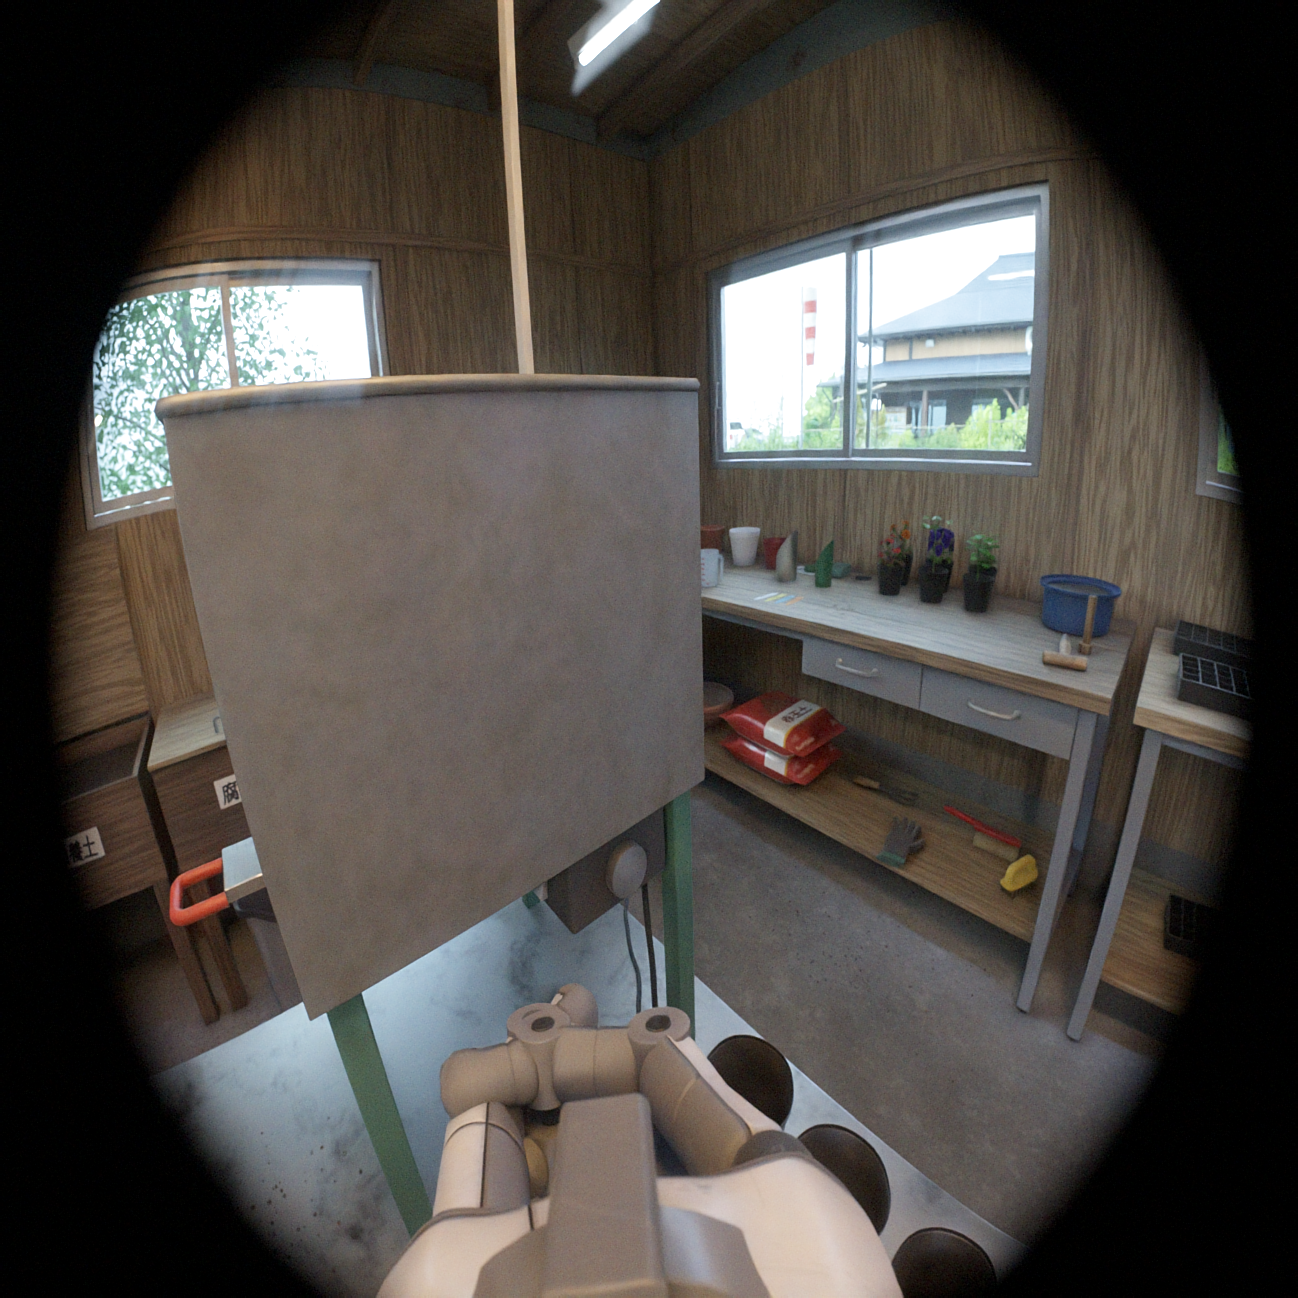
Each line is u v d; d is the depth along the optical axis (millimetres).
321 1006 274
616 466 349
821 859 2139
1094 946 1263
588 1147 70
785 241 2262
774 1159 85
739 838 2287
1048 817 1888
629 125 2592
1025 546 1794
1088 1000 1289
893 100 1776
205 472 206
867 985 1615
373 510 256
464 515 288
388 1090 318
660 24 1925
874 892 1958
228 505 214
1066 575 1627
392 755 282
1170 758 1532
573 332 2650
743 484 2721
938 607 1800
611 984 675
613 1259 53
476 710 311
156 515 1660
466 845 321
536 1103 138
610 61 2111
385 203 1979
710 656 3153
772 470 2570
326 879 268
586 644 356
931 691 1522
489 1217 80
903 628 1632
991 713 1357
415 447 265
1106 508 1572
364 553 257
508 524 306
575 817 375
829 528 2396
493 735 321
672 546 394
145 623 1686
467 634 300
